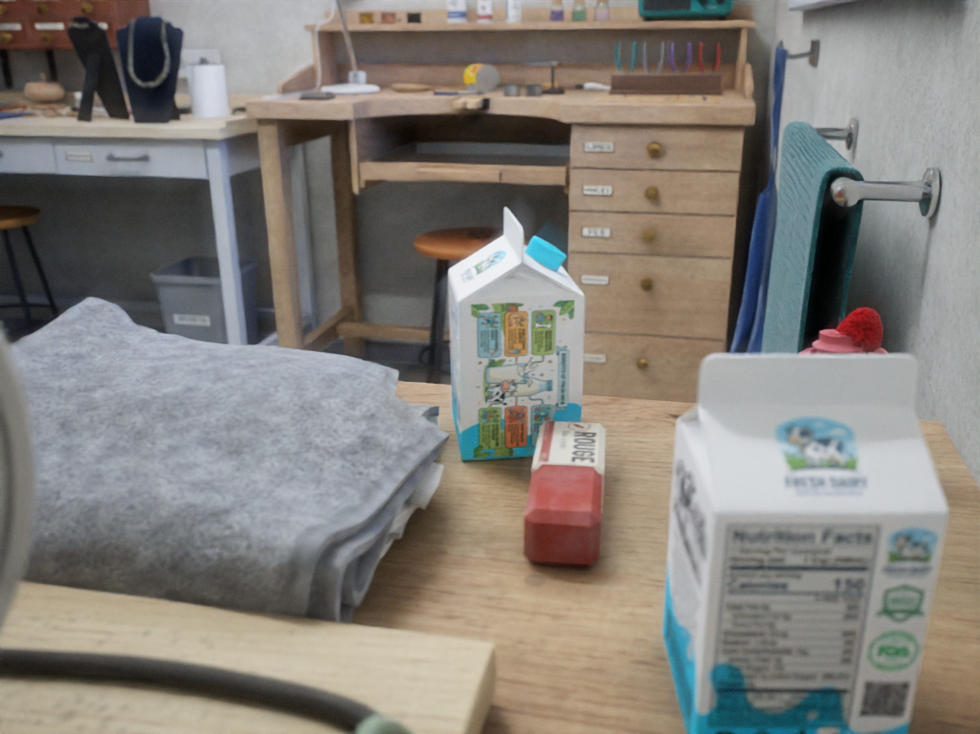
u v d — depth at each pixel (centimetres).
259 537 29.8
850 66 115.9
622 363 243.7
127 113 265.4
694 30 265.4
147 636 28.6
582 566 36.0
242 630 28.9
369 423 36.3
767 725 25.9
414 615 33.2
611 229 231.9
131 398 36.2
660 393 244.3
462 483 42.8
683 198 225.4
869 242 95.0
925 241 72.1
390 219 305.4
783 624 24.7
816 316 89.3
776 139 156.9
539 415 44.5
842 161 75.4
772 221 162.7
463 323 42.4
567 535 35.2
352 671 27.0
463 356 43.0
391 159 262.7
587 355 244.9
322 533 29.9
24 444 16.3
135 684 26.5
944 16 71.2
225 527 30.3
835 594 24.3
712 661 25.1
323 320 323.9
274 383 37.1
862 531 23.6
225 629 28.9
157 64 252.5
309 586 29.5
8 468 16.0
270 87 298.6
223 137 245.8
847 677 25.2
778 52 154.1
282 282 257.3
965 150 63.0
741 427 25.2
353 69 264.9
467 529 38.9
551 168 229.8
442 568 36.1
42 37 285.6
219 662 27.4
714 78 244.7
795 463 24.4
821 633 24.7
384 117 259.5
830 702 25.5
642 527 38.9
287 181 250.5
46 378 37.6
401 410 38.1
